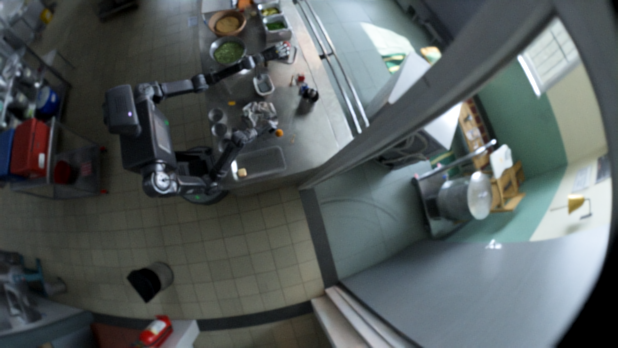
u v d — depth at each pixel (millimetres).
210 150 1870
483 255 842
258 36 1536
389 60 2609
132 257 1682
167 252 1736
